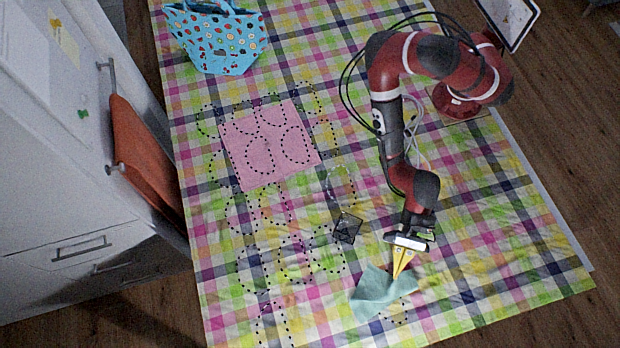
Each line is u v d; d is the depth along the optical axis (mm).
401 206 1404
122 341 1909
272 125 1555
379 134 1153
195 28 1530
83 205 1111
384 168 1216
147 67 2658
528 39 2757
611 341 1902
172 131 1545
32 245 1235
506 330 1925
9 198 974
